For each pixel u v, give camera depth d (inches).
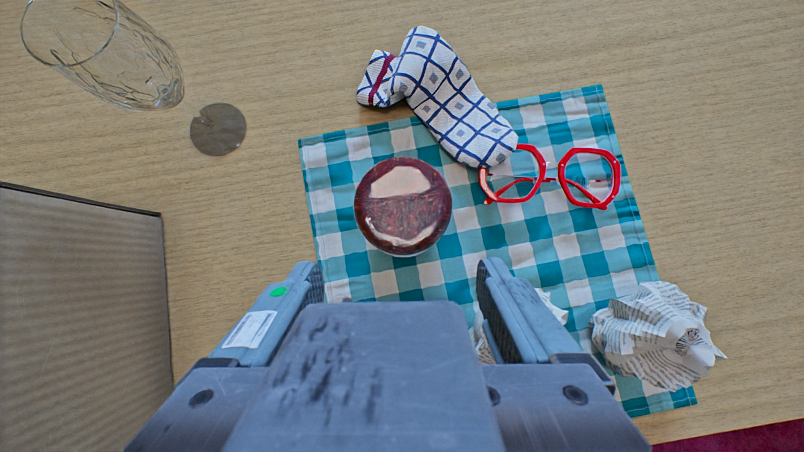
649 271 12.03
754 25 13.40
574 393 2.35
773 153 12.64
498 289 4.61
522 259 12.13
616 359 9.64
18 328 7.27
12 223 7.48
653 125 12.84
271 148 12.83
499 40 13.39
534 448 1.98
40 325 7.70
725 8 13.51
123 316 9.98
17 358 7.16
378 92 12.54
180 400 2.42
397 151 12.74
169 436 2.14
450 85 12.59
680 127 12.82
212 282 12.13
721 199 12.41
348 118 12.98
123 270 10.25
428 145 12.76
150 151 12.86
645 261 12.08
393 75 11.63
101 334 9.17
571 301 11.90
